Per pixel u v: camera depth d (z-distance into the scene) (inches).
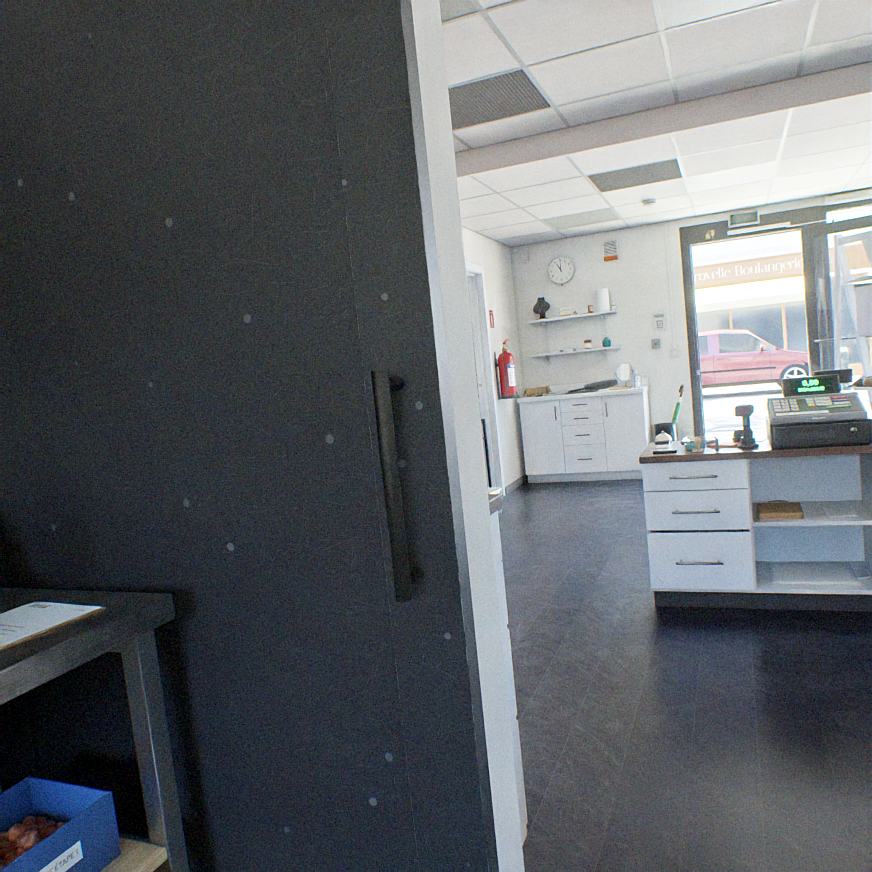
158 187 42.54
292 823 44.30
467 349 42.34
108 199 44.07
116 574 47.44
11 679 32.85
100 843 40.81
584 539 185.90
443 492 37.53
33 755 52.33
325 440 40.21
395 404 37.98
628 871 64.85
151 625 40.92
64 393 47.32
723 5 111.24
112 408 45.88
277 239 39.89
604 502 229.88
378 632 40.36
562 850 68.64
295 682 42.94
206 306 42.21
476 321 253.41
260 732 44.40
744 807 72.07
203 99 40.66
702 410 270.02
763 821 69.62
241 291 41.17
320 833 43.57
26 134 46.02
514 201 207.65
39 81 45.10
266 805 44.91
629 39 120.14
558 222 246.37
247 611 43.67
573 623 127.78
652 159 176.67
